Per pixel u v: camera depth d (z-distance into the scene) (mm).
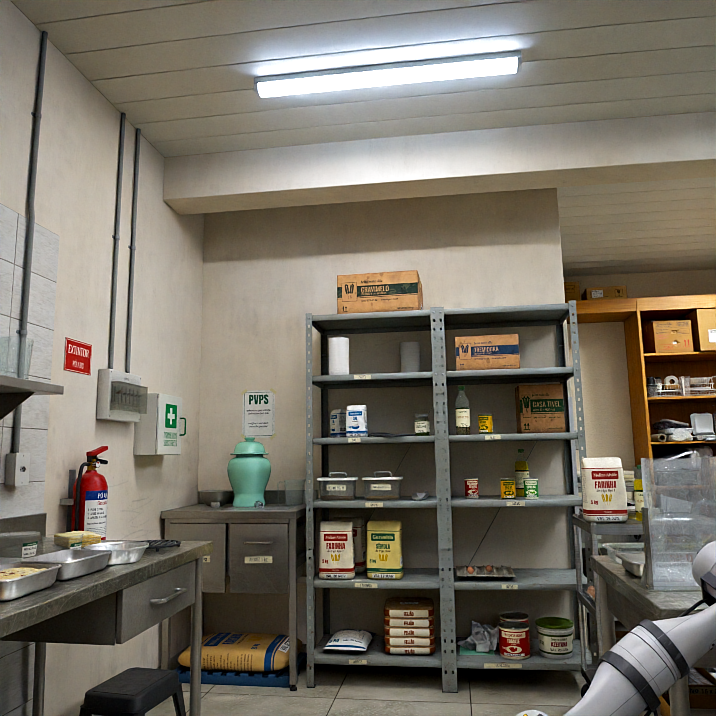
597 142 3292
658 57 2777
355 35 2611
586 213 4619
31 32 2478
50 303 2538
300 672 3474
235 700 3079
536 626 3257
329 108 3166
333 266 4052
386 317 3484
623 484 2958
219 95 3032
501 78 2929
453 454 3763
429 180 3415
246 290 4114
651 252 5550
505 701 3010
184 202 3653
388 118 3270
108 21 2492
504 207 3947
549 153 3320
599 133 3297
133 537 3137
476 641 3361
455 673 3147
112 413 2874
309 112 3200
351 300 3580
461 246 3949
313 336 4000
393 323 3796
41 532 2389
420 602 3433
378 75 2806
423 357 3878
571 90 3032
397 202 4055
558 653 3154
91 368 2829
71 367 2672
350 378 3459
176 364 3719
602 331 6152
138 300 3288
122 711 2397
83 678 2660
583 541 3834
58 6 2399
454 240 3962
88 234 2844
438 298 3920
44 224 2529
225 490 3845
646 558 1493
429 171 3402
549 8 2462
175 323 3727
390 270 3993
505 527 3657
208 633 3812
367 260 4025
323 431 3877
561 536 3604
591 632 3085
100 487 2592
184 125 3301
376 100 3102
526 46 2696
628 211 4588
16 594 1365
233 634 3598
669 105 3171
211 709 2970
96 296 2892
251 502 3571
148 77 2873
